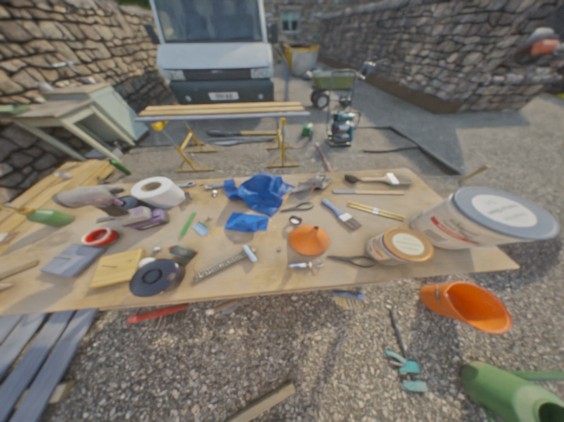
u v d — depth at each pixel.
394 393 0.788
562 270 1.185
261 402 0.749
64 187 1.595
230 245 0.538
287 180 0.769
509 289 1.094
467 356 0.876
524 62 4.275
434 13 3.175
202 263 0.496
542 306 1.028
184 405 0.768
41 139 1.835
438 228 0.475
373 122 3.104
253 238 0.555
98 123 2.162
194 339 0.932
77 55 2.311
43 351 0.854
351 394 0.785
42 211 0.540
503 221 0.378
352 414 0.746
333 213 0.629
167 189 0.590
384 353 0.887
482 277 1.154
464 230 0.417
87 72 2.404
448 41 2.993
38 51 1.890
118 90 2.894
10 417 0.746
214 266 0.473
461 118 3.216
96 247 0.515
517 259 1.130
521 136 2.667
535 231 0.359
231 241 0.548
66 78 2.163
